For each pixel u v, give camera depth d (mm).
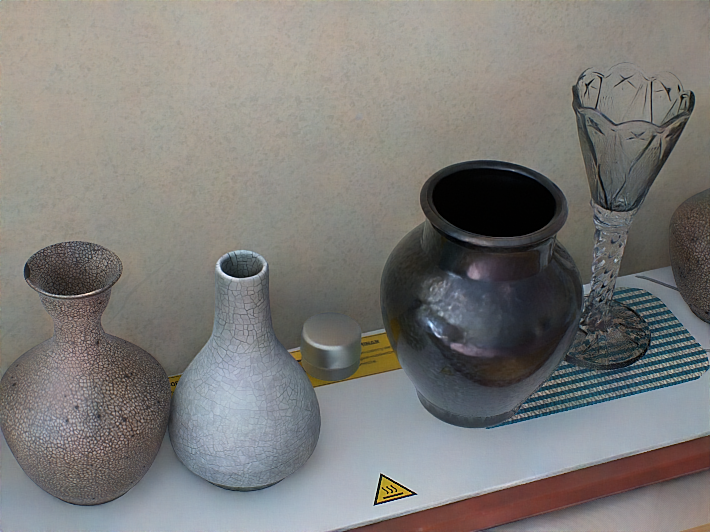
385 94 1311
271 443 1120
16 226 1248
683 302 1381
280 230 1354
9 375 1112
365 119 1318
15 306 1293
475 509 1157
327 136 1314
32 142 1208
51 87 1187
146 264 1320
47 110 1197
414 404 1253
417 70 1309
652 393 1274
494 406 1180
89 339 1077
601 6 1344
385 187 1370
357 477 1180
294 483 1172
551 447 1215
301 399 1137
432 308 1127
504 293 1120
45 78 1180
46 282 1072
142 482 1167
